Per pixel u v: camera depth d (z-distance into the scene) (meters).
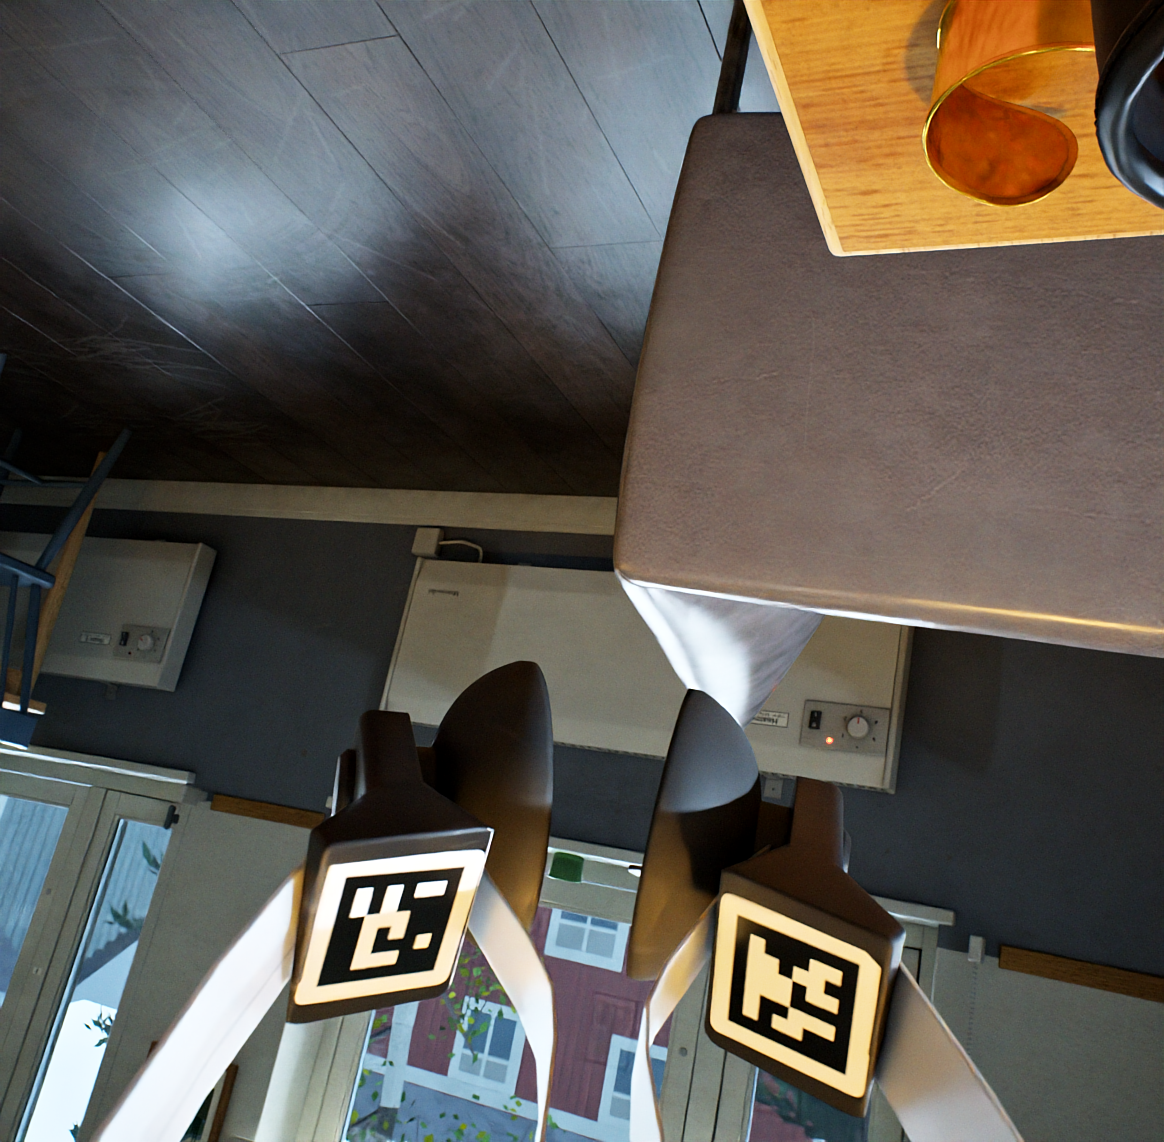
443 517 3.019
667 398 0.940
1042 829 2.216
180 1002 2.845
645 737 2.501
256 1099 2.675
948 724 2.348
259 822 2.934
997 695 2.330
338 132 1.672
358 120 1.636
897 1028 0.122
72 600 3.334
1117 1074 2.042
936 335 0.895
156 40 1.568
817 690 2.379
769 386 0.917
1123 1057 2.046
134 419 3.018
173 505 3.429
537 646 2.676
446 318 2.136
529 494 2.936
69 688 3.354
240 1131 2.664
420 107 1.580
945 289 0.906
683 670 1.179
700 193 0.997
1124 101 0.189
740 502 0.897
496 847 0.145
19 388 2.975
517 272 1.932
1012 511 0.843
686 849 0.145
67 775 3.447
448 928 0.131
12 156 1.924
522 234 1.821
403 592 3.002
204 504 3.378
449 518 3.010
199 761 3.077
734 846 0.149
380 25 1.448
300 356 2.430
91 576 3.336
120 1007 2.909
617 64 1.425
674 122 1.502
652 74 1.429
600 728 2.548
